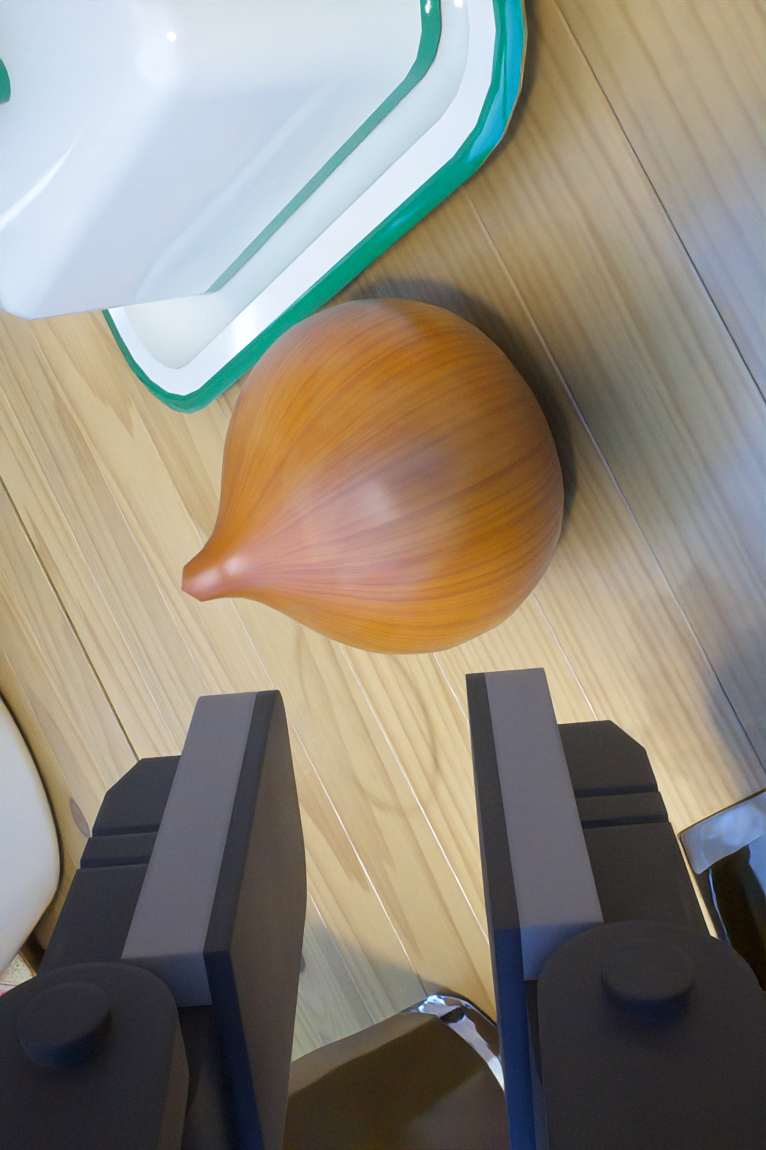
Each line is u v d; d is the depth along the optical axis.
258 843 0.094
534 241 0.255
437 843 0.366
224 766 0.099
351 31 0.240
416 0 0.245
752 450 0.232
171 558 0.433
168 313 0.365
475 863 0.354
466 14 0.245
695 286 0.229
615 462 0.260
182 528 0.419
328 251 0.282
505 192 0.257
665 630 0.266
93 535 0.477
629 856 0.091
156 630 0.464
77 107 0.248
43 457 0.487
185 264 0.315
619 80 0.226
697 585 0.254
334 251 0.280
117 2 0.226
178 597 0.439
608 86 0.228
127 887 0.093
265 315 0.309
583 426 0.263
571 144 0.239
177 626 0.449
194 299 0.358
